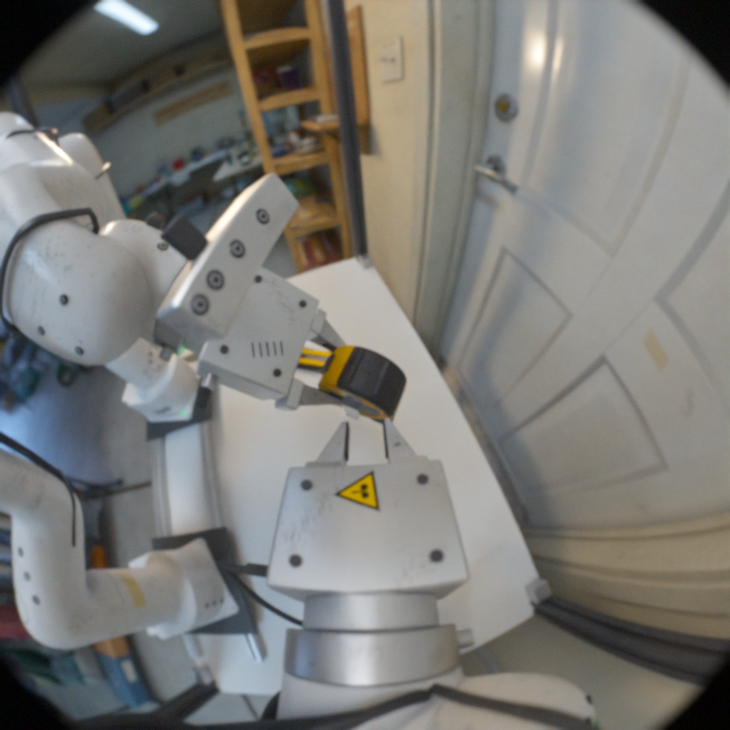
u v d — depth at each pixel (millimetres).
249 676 193
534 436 598
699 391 154
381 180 693
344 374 197
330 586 78
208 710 359
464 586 269
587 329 351
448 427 396
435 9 123
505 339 614
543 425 554
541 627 333
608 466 355
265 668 205
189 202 2870
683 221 115
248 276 96
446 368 1049
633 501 284
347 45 191
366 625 64
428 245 605
